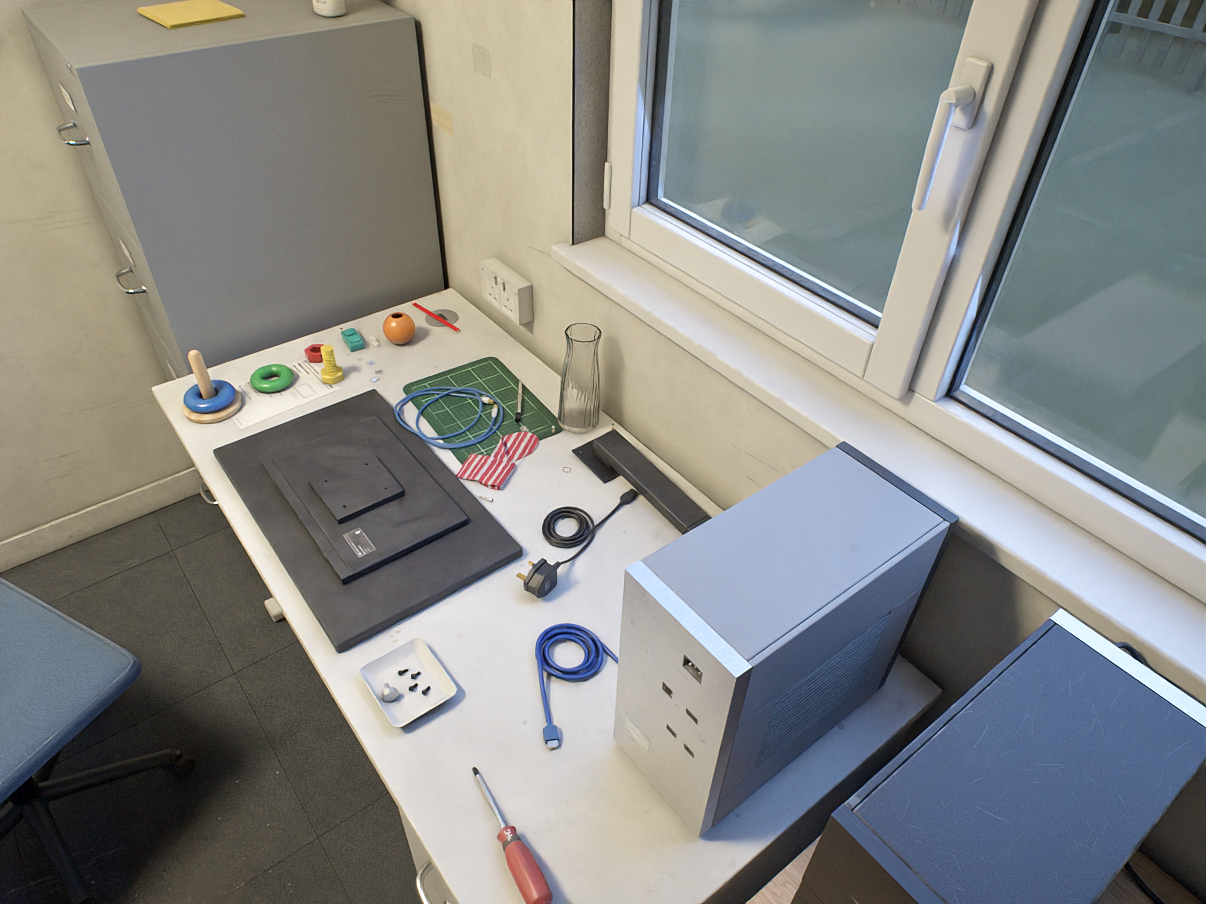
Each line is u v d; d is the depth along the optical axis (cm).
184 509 242.2
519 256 170.3
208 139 152.0
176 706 193.5
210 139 152.3
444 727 111.2
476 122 163.1
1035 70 84.3
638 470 145.3
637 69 128.3
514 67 145.2
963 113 88.8
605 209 152.8
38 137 176.3
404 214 185.5
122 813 174.2
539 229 159.8
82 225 190.6
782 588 85.8
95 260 196.3
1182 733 74.2
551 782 105.7
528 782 105.7
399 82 168.4
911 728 129.1
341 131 166.5
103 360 210.1
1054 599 95.1
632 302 139.3
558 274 160.7
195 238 160.2
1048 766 71.4
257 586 221.2
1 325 191.4
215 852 168.6
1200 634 88.8
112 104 139.8
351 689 115.3
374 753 108.1
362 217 179.5
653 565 87.8
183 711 192.6
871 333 114.3
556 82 137.2
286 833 171.9
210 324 171.4
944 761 71.6
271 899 162.1
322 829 172.7
